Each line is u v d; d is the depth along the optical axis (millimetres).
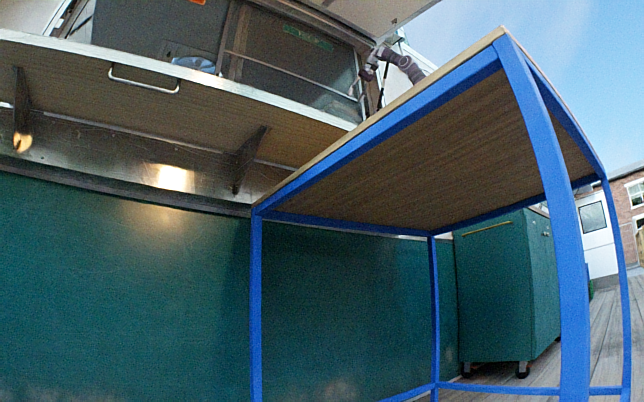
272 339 915
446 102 382
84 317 642
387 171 662
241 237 972
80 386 565
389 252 1302
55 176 698
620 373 665
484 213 1013
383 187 753
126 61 526
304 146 900
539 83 316
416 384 1172
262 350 886
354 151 524
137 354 688
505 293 1254
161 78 593
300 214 957
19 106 534
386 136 475
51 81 538
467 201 872
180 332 776
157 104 679
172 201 882
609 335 1182
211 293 864
